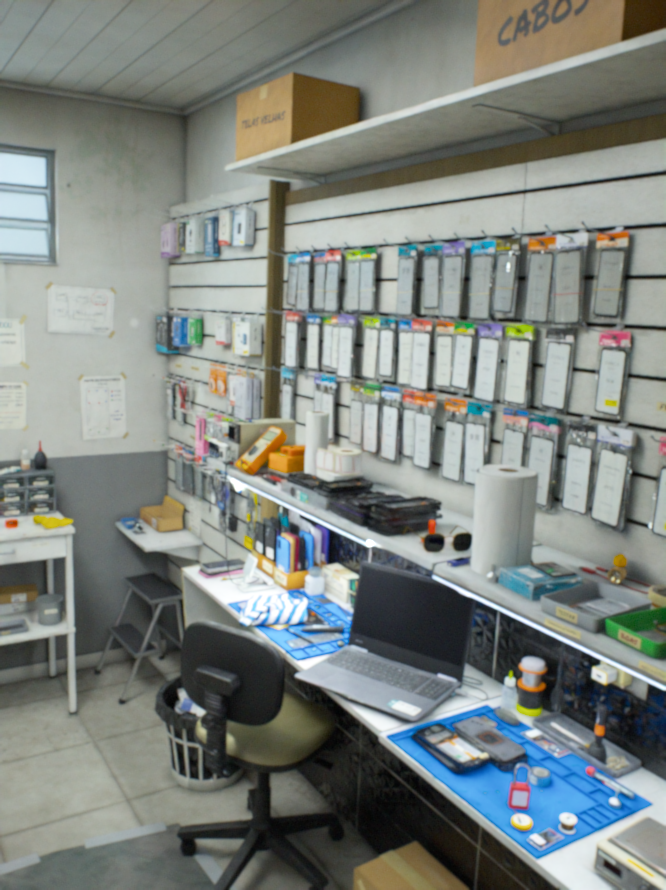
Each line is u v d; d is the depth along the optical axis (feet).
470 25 6.710
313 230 9.006
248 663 7.270
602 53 4.413
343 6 7.672
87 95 11.309
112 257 11.959
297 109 7.661
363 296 8.066
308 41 8.747
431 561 5.705
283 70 9.515
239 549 10.732
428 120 6.069
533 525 5.456
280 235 9.568
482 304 6.634
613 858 4.370
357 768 8.903
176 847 8.619
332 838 8.804
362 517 6.571
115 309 12.112
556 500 6.192
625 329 5.487
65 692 11.942
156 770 10.046
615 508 5.552
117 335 12.194
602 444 5.712
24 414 11.651
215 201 10.785
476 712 6.264
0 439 11.537
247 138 8.378
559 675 6.013
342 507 6.757
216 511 11.338
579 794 5.232
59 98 11.194
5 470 11.258
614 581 5.358
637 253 5.367
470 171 6.721
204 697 7.555
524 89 5.112
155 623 11.781
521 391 6.259
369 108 8.042
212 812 9.255
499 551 5.394
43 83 10.843
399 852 7.711
